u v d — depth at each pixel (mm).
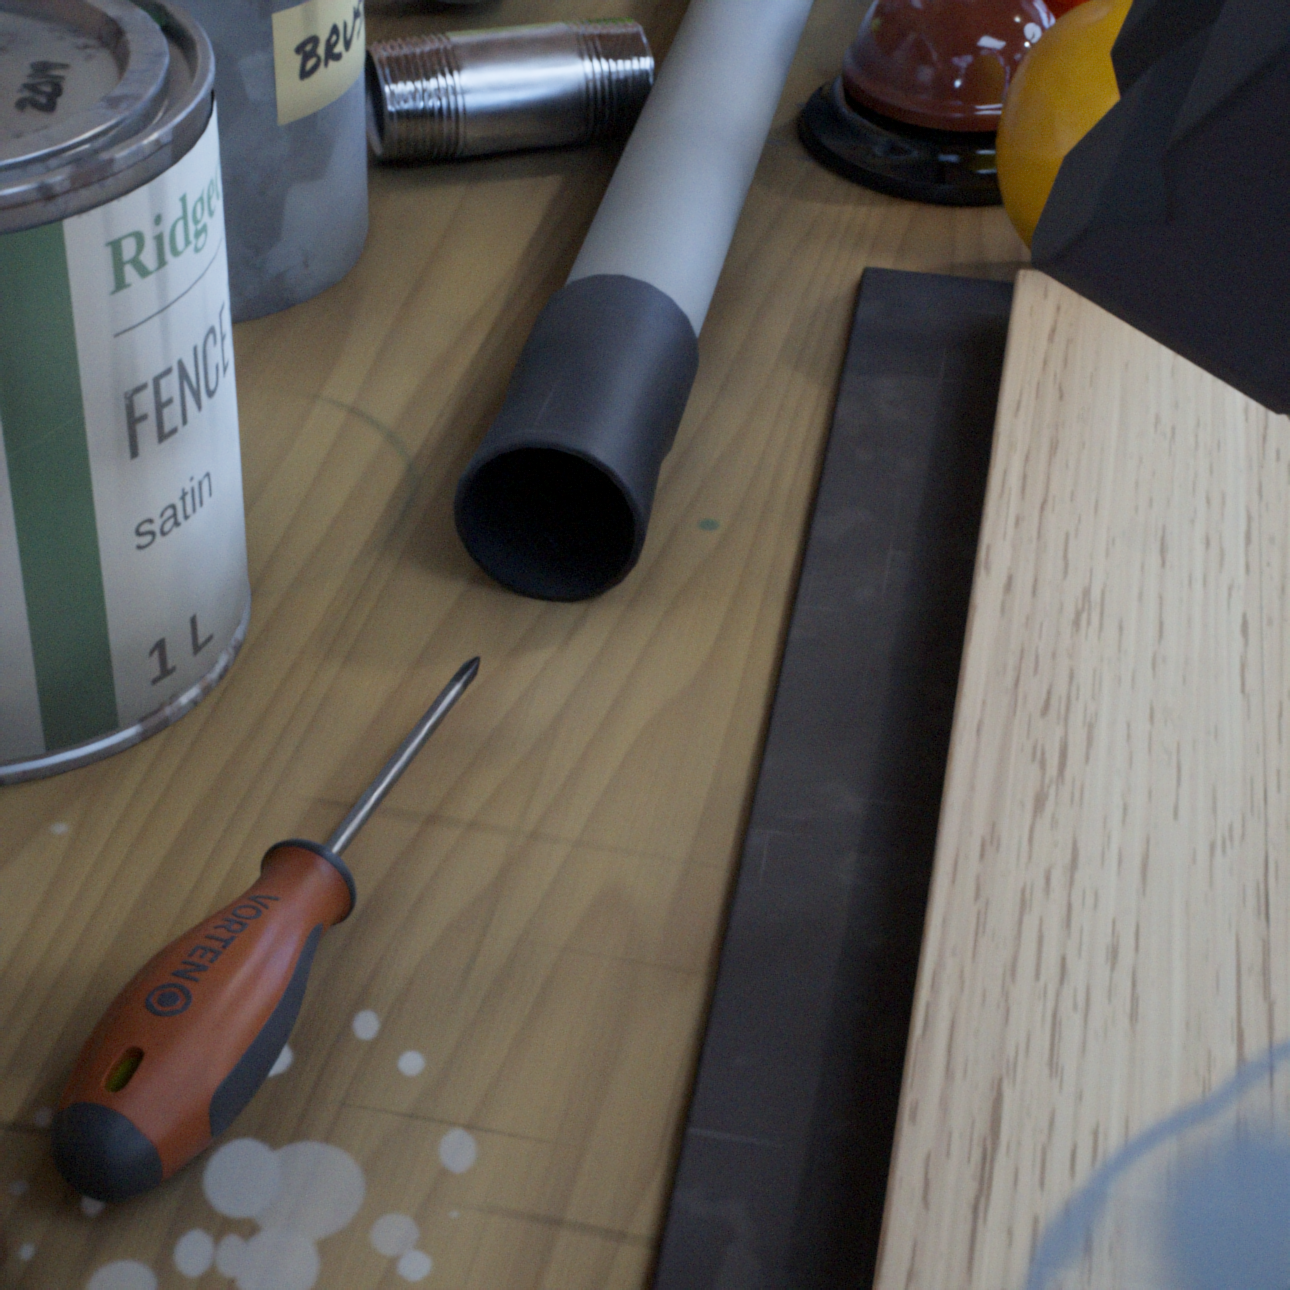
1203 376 570
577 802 478
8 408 430
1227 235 72
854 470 568
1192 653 484
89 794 474
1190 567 508
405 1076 419
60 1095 413
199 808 472
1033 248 80
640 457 520
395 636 518
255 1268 386
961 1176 376
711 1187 397
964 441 580
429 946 445
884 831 468
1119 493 529
